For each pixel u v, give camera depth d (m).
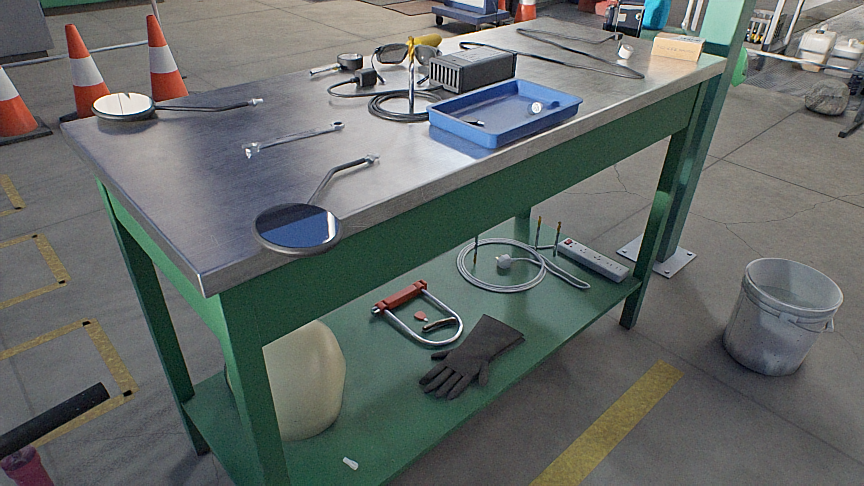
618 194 2.547
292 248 0.608
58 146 2.840
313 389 1.127
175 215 0.695
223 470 1.355
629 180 2.664
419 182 0.781
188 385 1.270
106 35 4.615
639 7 1.686
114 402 1.516
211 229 0.671
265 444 0.819
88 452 1.388
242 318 0.688
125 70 3.871
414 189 0.772
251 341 0.714
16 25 3.786
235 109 0.994
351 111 0.998
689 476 1.369
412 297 1.595
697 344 1.751
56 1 5.064
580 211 2.414
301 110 0.996
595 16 5.600
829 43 4.062
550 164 1.036
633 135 1.221
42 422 0.734
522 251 1.803
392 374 1.357
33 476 0.745
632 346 1.738
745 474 1.377
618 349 1.725
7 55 3.822
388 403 1.284
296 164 0.819
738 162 2.855
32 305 1.836
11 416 1.472
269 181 0.774
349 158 0.839
